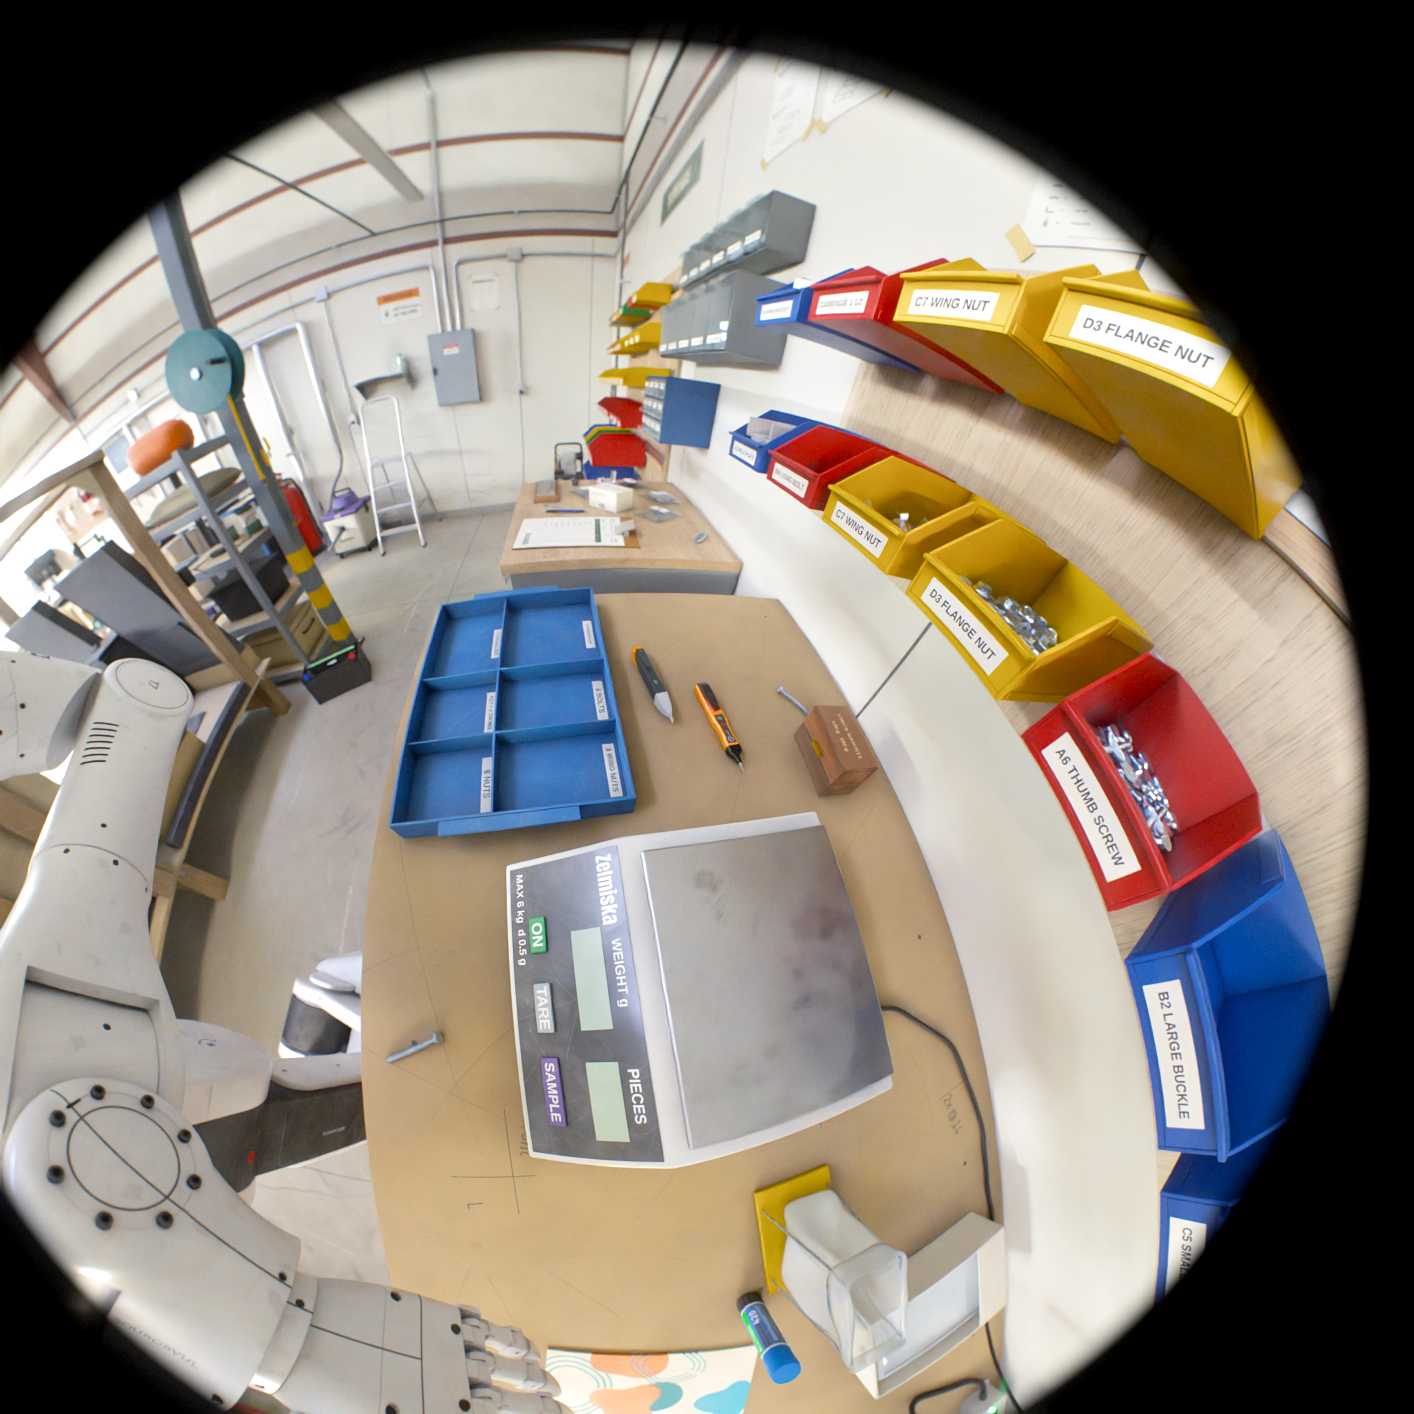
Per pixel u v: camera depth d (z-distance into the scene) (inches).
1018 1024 8.80
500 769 16.24
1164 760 3.99
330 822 49.99
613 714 17.47
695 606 24.34
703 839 11.55
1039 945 8.65
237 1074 7.28
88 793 3.42
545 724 17.71
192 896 39.33
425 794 15.32
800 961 9.02
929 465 9.94
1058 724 4.29
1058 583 6.35
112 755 4.33
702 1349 4.20
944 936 13.10
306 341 42.11
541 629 21.66
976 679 11.54
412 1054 10.03
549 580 30.38
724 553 31.58
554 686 19.08
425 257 34.91
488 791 15.60
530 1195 7.83
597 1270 6.34
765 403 20.25
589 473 68.79
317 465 79.70
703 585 32.93
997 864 11.09
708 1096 7.16
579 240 39.23
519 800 15.50
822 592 21.13
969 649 6.14
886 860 15.09
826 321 6.01
